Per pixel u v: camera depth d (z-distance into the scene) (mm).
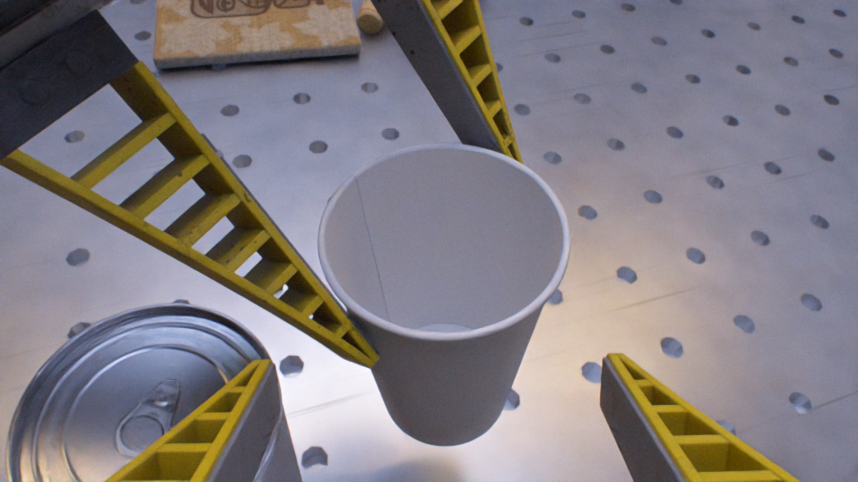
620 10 554
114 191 388
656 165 438
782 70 519
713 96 490
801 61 529
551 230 186
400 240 222
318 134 431
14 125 113
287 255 151
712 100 487
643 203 416
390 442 307
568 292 368
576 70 496
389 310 242
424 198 212
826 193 435
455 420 212
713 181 441
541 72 491
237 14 486
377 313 234
